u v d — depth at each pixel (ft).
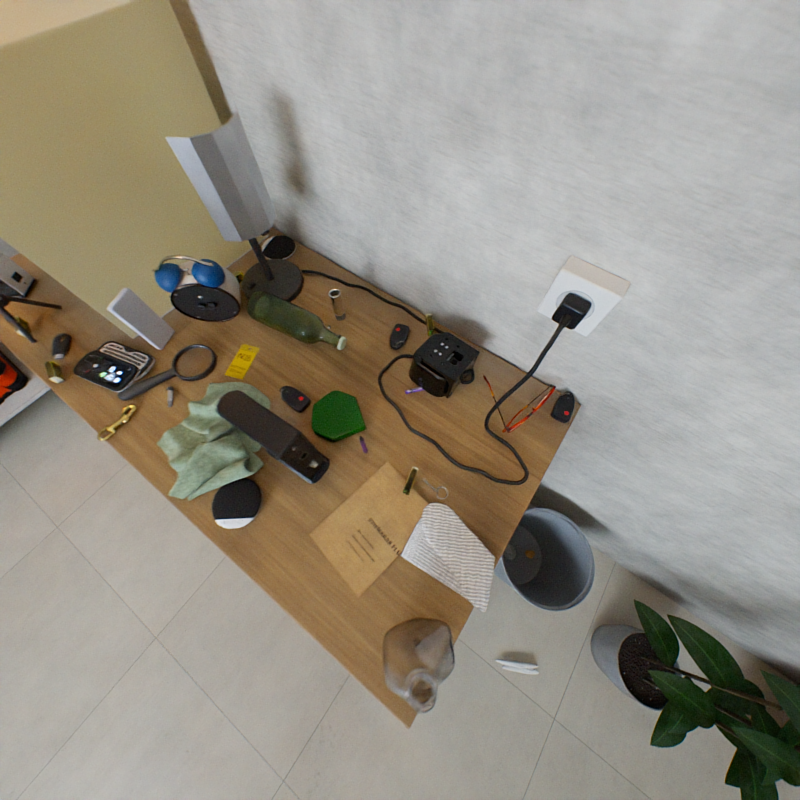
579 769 3.131
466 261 1.768
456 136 1.309
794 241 0.962
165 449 1.897
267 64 1.581
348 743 3.184
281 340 2.243
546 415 2.035
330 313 2.348
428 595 1.616
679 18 0.791
